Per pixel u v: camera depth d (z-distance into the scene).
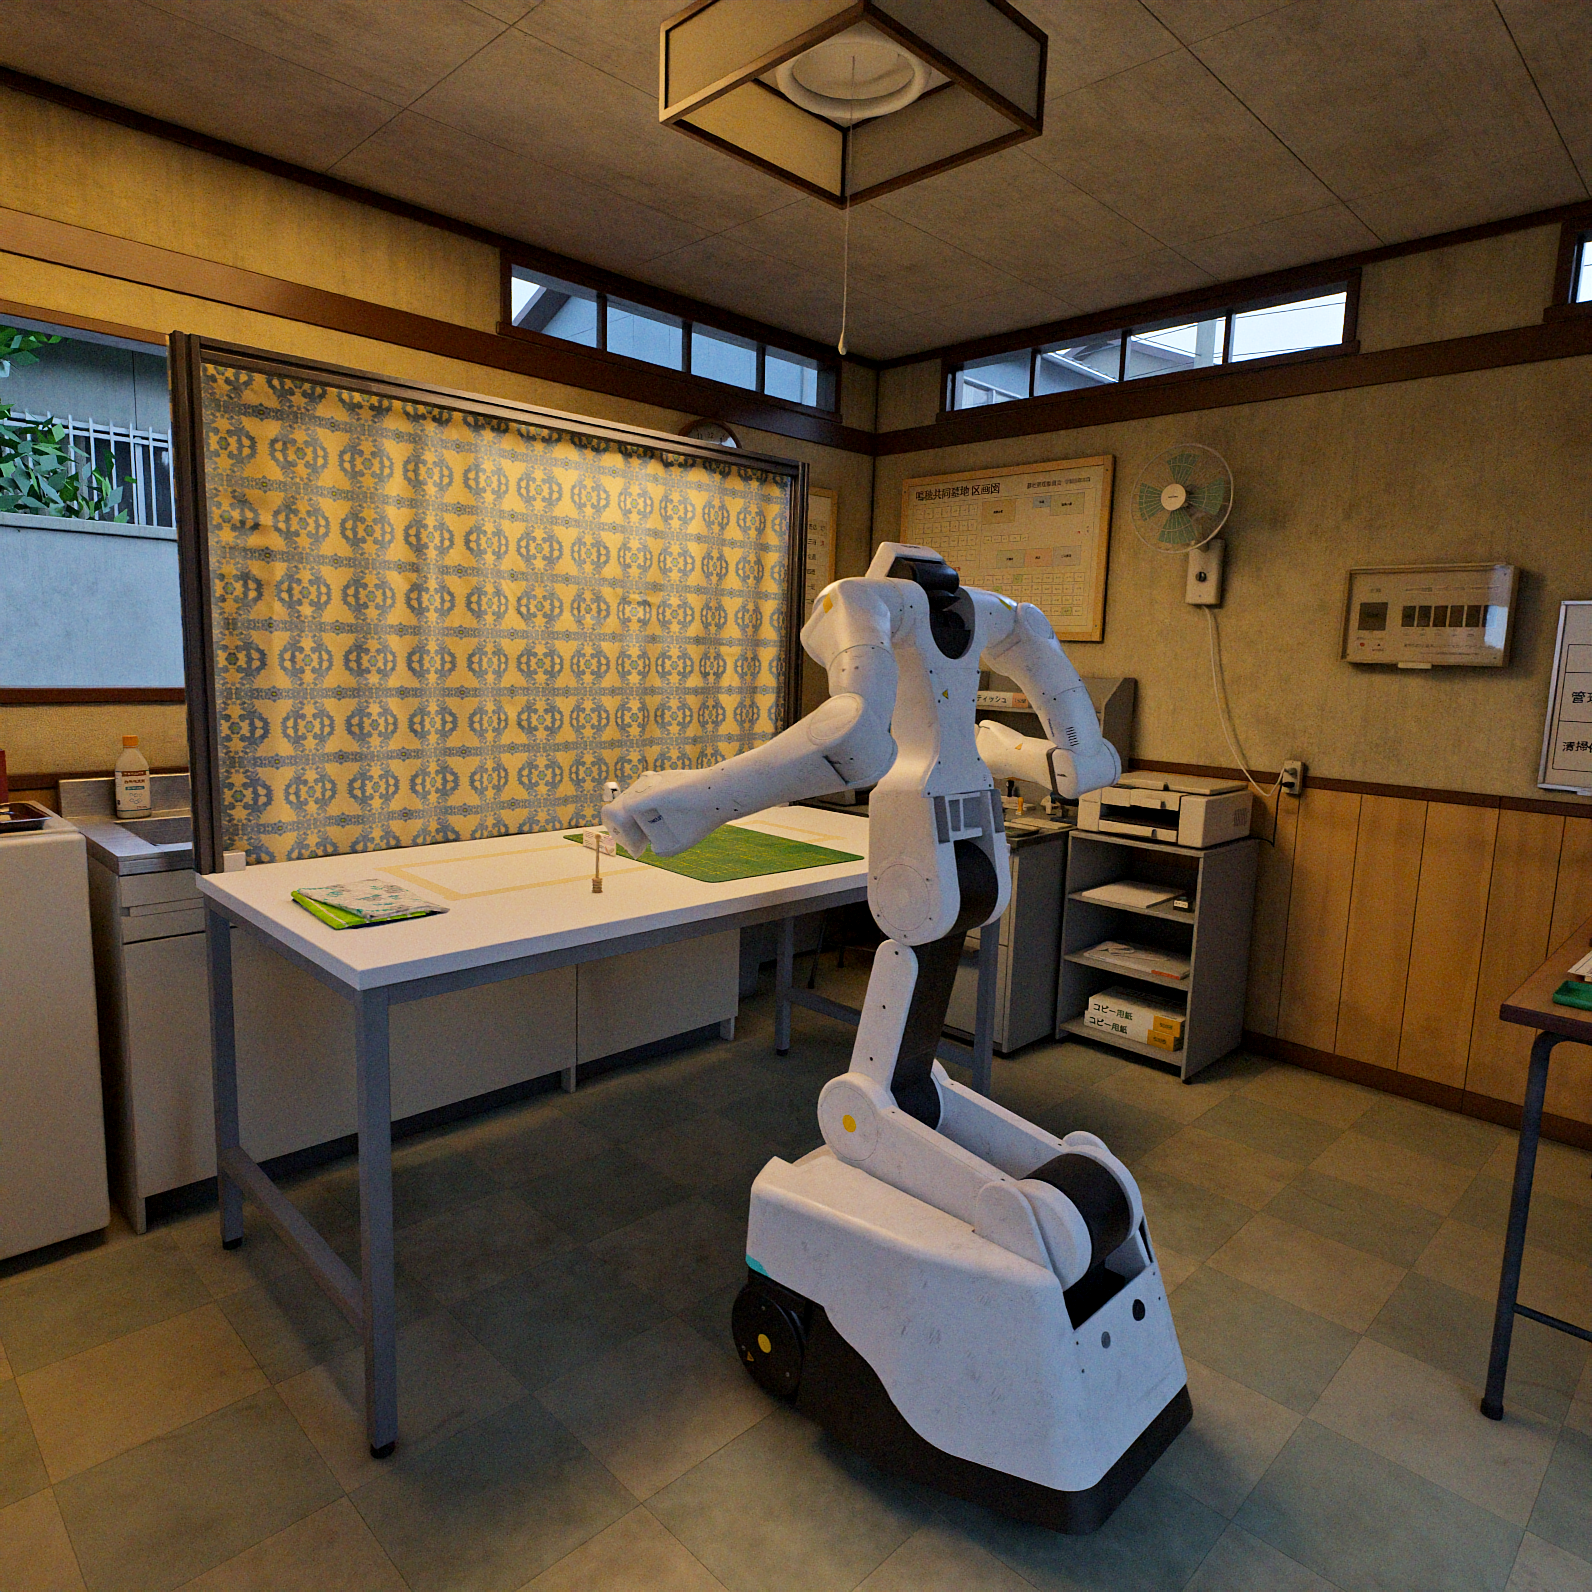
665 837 1.404
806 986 3.820
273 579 2.036
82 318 2.304
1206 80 2.075
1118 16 1.877
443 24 1.965
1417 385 2.840
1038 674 1.746
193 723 1.924
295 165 2.573
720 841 2.457
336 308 2.679
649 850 2.323
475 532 2.318
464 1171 2.414
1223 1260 2.148
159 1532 1.423
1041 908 3.201
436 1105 2.546
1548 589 2.667
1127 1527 1.479
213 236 2.472
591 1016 2.848
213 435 1.946
